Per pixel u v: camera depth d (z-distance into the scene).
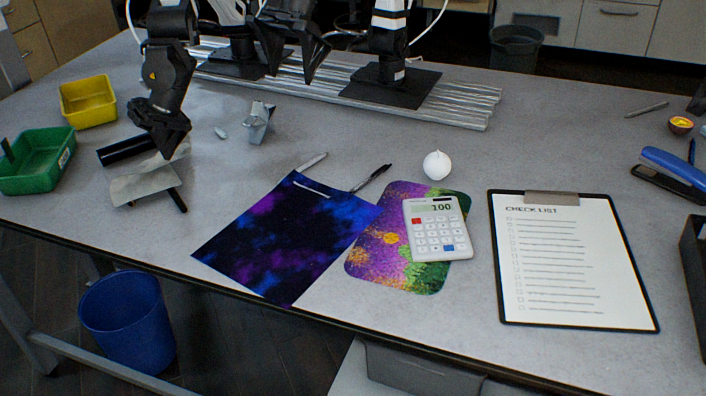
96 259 1.874
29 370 1.675
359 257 0.890
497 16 3.221
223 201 1.025
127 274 1.643
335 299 0.824
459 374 1.183
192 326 1.794
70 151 1.151
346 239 0.927
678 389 0.677
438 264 0.870
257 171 1.098
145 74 0.855
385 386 1.335
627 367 0.707
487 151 1.120
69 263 2.054
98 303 1.619
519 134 1.166
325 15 4.042
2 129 1.285
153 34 0.900
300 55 1.465
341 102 1.296
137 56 1.592
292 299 0.827
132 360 1.561
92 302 1.595
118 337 1.479
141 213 1.007
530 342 0.747
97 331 1.454
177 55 0.887
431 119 1.217
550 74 3.133
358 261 0.883
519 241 0.900
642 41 2.996
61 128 1.173
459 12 3.724
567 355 0.727
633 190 1.000
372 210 0.982
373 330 0.778
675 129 1.122
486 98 1.277
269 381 1.619
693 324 0.755
